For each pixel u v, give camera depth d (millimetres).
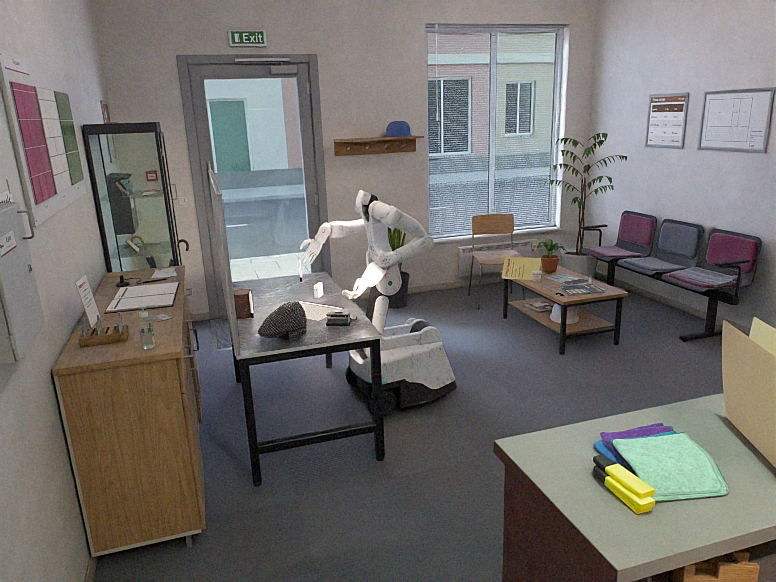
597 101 6049
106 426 2319
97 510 2398
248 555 2530
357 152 5536
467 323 5176
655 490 1061
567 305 4350
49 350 2252
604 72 5898
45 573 1905
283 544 2586
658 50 5200
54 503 2083
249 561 2496
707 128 4798
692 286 4465
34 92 2414
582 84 6059
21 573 1705
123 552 2580
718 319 4913
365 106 5462
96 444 2326
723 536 968
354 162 5568
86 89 3829
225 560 2507
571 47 5917
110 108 4852
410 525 2673
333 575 2402
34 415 1985
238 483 3031
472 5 5512
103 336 2411
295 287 3854
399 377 3573
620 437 1213
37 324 1842
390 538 2597
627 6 5494
